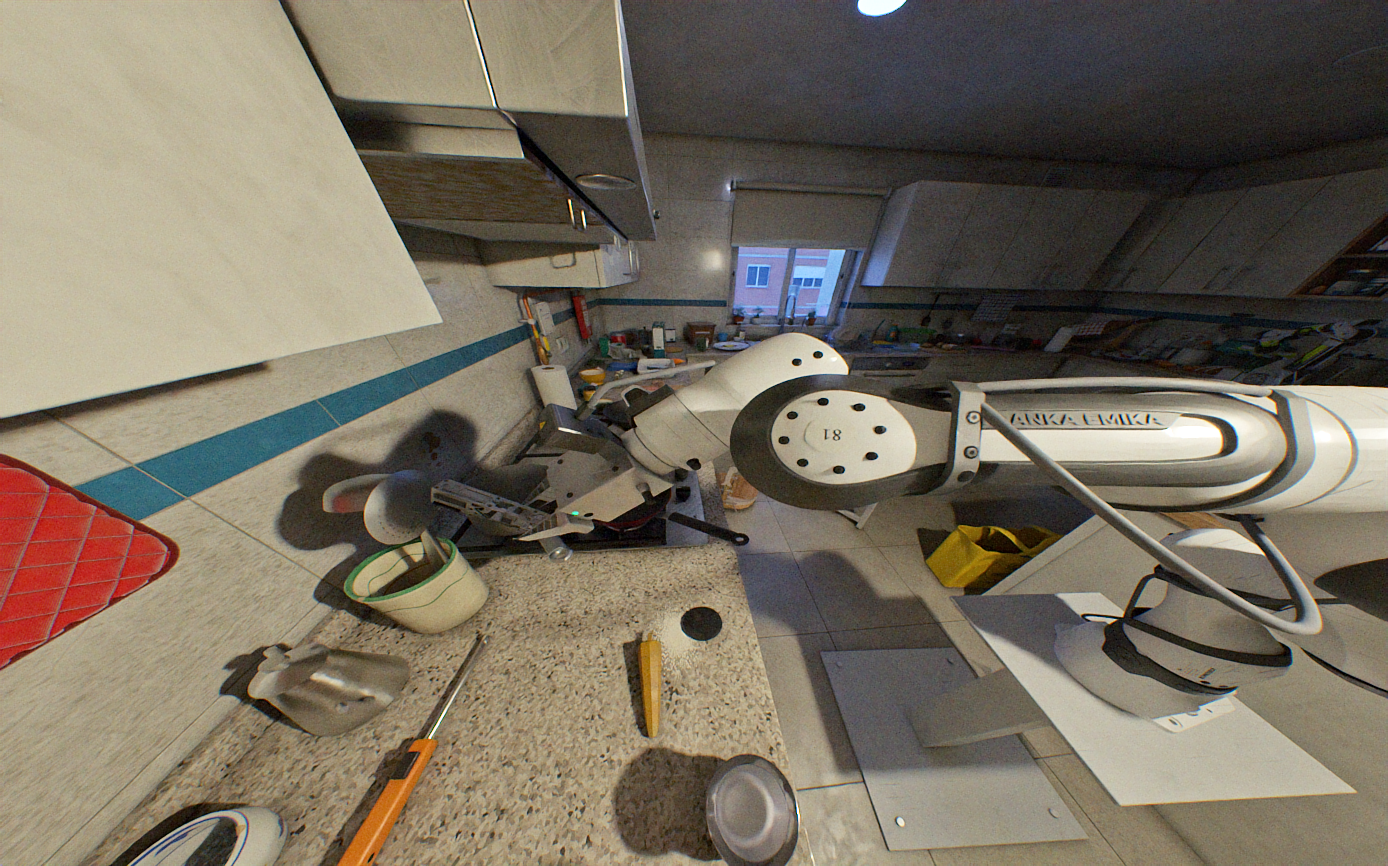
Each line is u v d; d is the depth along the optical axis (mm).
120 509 301
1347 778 605
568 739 384
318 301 169
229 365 133
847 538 1731
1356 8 957
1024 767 920
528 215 480
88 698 280
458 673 444
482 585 534
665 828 324
